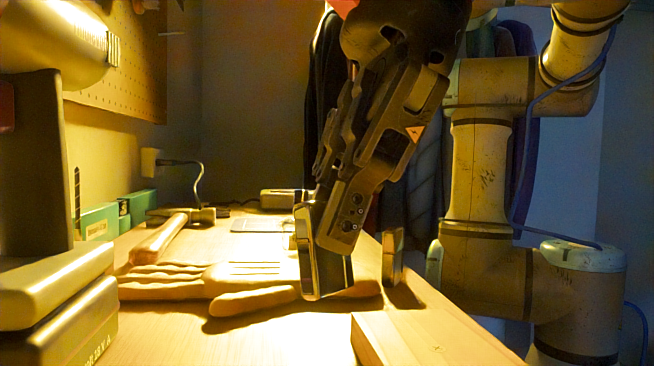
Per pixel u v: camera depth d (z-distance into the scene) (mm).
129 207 682
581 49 418
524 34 1308
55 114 237
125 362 260
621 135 1804
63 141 246
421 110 218
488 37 1266
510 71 521
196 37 1524
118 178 741
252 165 1720
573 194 1916
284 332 311
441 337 258
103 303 263
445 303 381
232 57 1679
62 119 245
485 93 530
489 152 531
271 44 1695
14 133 225
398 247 426
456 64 552
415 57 244
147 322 322
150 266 420
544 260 502
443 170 1292
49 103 233
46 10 202
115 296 284
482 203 529
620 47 1813
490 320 1909
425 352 238
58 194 244
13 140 225
